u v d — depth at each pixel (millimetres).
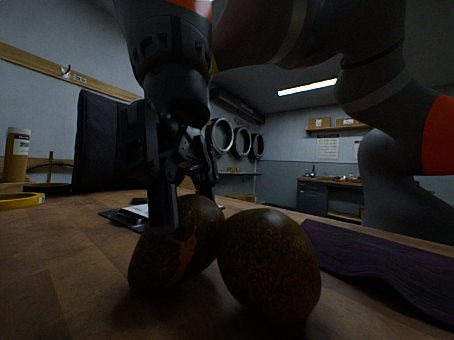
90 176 483
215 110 3223
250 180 4481
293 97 3538
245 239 109
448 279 198
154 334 111
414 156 432
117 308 128
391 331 129
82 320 119
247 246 106
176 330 114
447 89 2828
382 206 477
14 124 1361
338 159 3614
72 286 148
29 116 1415
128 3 180
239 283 104
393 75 382
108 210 352
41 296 138
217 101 3313
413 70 2482
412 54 2171
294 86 3073
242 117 4021
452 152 390
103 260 185
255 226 111
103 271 168
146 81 178
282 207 4284
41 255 191
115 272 167
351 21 342
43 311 125
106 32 1809
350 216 3186
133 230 266
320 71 2572
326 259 214
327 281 175
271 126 4591
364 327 129
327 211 3540
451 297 168
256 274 99
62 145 1568
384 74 380
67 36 1579
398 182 484
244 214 126
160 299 138
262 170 4681
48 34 1490
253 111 3967
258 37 280
